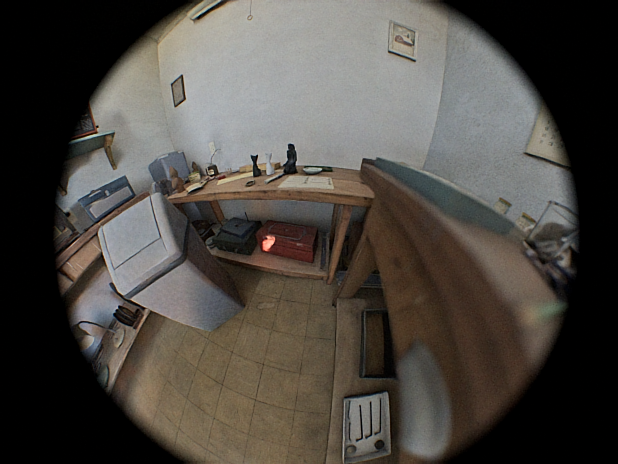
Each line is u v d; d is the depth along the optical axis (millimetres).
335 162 754
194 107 403
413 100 362
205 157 728
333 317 684
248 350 468
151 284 180
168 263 231
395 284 126
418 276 90
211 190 394
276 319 652
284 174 512
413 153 600
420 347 56
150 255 182
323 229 1176
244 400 230
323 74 362
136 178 324
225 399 200
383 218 181
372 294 806
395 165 136
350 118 543
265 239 796
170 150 576
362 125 561
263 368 403
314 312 709
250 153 737
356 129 585
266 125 601
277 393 302
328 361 468
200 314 393
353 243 791
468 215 54
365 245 317
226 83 344
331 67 325
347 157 720
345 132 609
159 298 208
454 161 363
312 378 389
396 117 474
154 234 200
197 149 665
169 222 251
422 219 73
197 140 609
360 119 537
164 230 227
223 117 522
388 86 349
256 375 363
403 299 104
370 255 343
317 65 321
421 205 74
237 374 339
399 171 127
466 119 194
